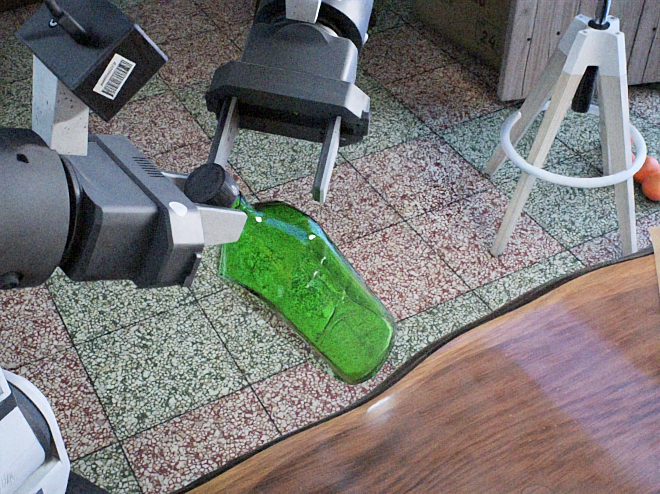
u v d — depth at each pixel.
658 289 1.086
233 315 2.094
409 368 0.996
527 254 2.254
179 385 1.938
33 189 0.448
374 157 2.560
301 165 2.531
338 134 0.657
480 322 1.049
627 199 2.142
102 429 1.852
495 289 2.160
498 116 2.717
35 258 0.458
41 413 1.089
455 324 2.074
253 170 2.513
